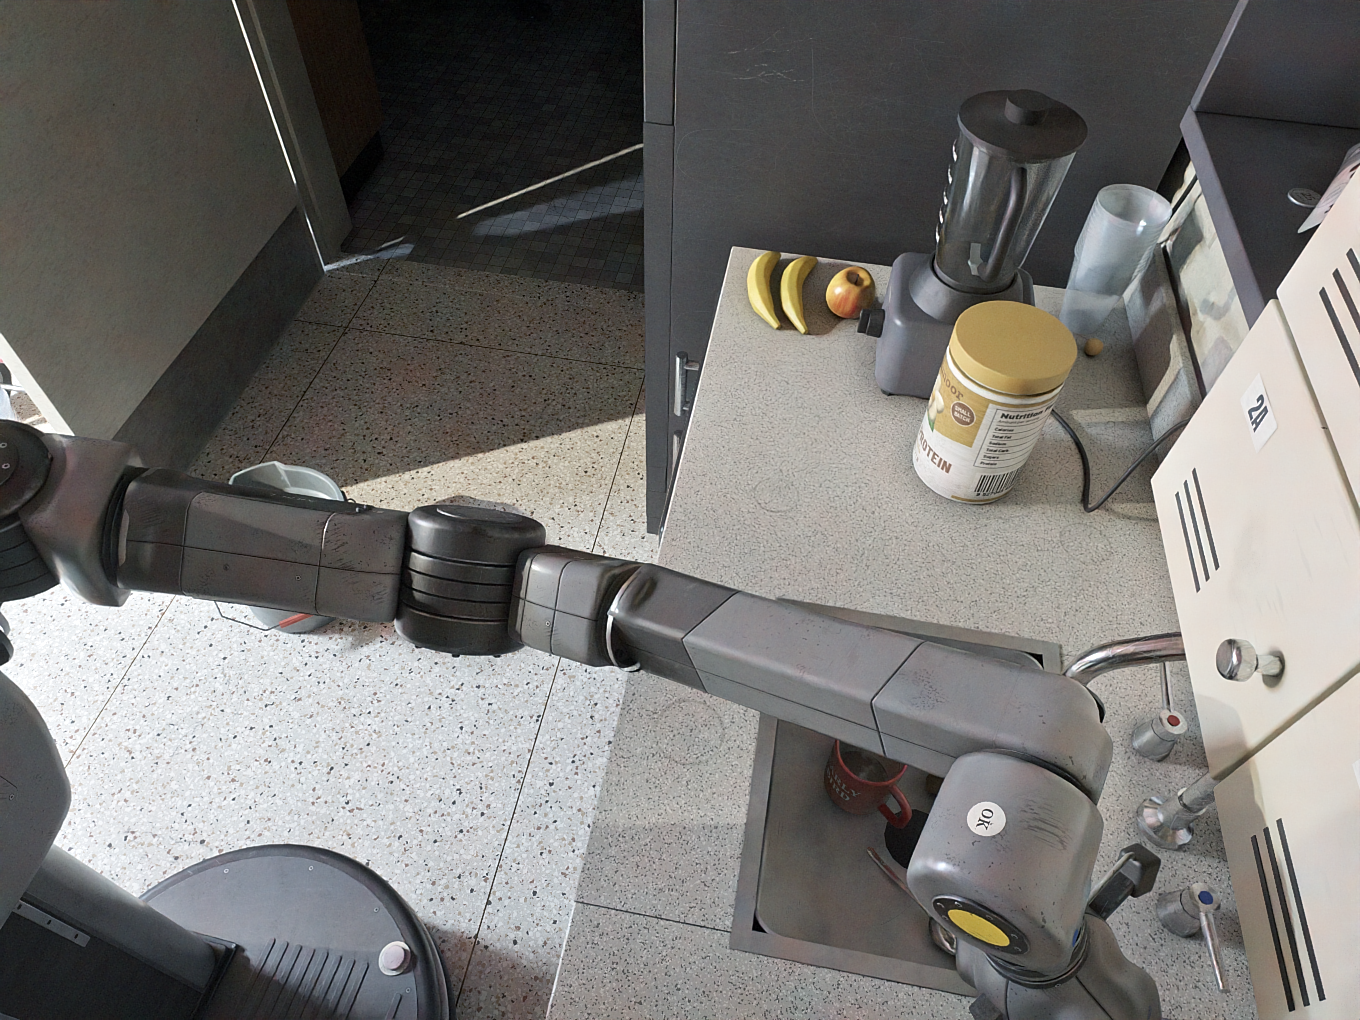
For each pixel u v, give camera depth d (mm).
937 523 1113
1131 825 881
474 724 1899
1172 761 924
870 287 1312
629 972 787
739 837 864
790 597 1038
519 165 3274
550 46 3875
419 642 657
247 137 2342
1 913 666
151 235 2049
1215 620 529
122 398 2035
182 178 2122
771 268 1396
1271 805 448
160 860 1709
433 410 2479
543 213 3087
